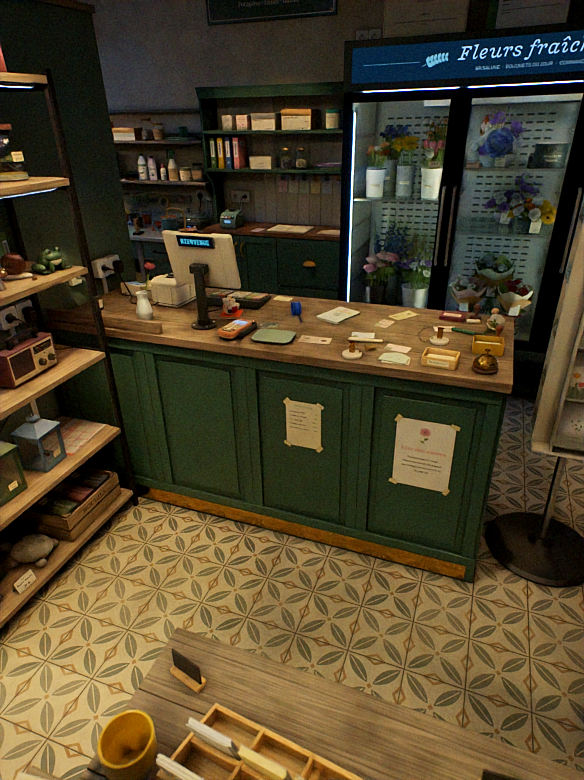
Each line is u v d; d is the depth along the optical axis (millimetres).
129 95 4363
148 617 2042
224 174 4366
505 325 2170
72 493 2368
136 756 878
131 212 4807
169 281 2417
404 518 2140
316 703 951
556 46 2641
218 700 960
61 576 2234
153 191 4671
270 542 2375
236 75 3992
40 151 2212
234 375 2135
